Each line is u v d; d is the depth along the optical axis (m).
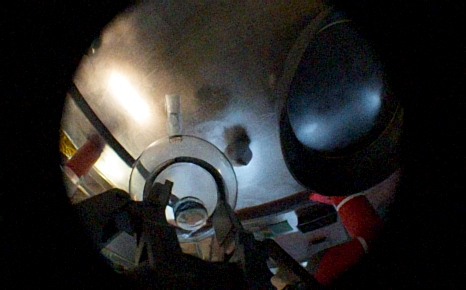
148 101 0.246
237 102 0.243
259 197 0.391
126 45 0.184
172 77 0.221
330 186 0.258
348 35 0.154
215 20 0.169
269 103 0.241
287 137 0.245
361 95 0.207
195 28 0.176
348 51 0.169
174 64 0.209
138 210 0.067
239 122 0.265
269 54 0.195
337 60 0.181
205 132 0.280
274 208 2.068
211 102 0.245
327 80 0.203
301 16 0.155
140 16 0.157
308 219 1.564
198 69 0.214
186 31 0.179
